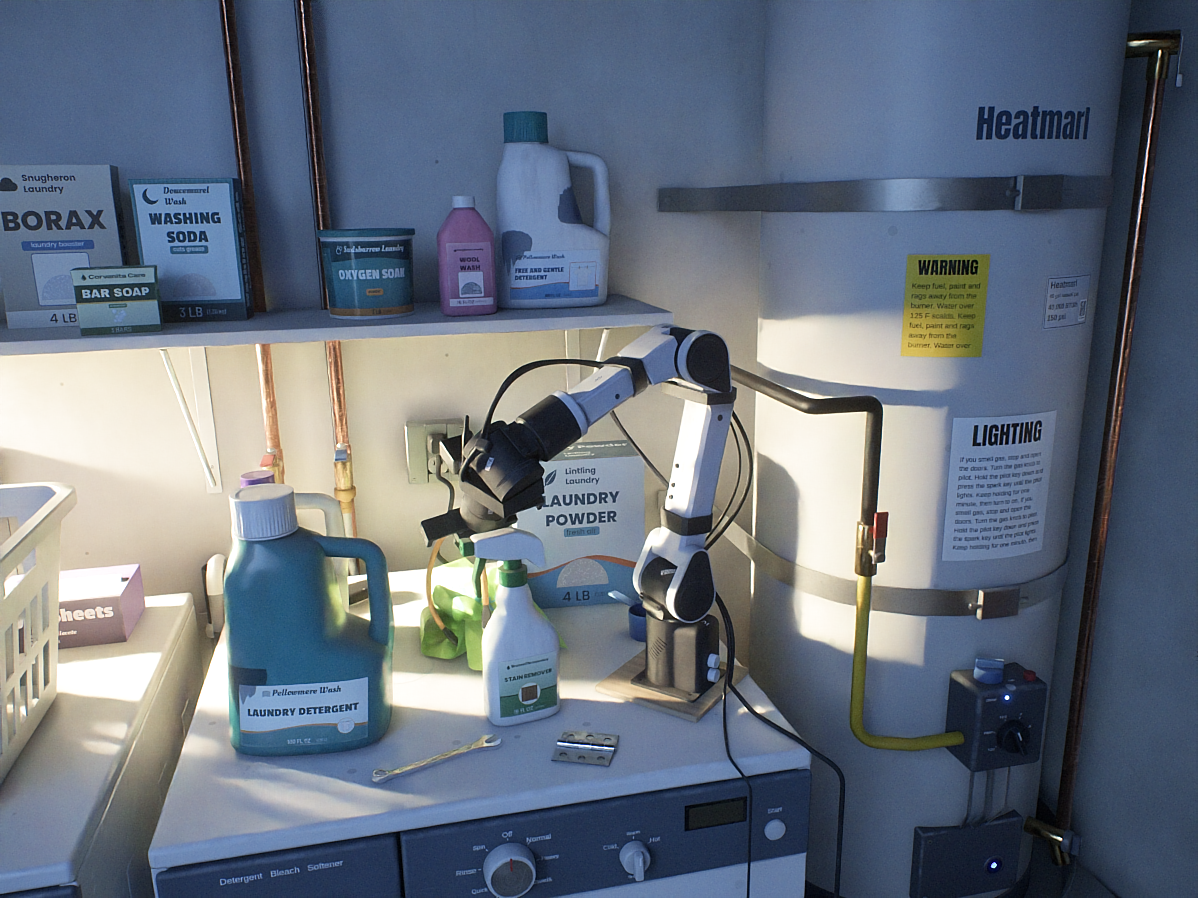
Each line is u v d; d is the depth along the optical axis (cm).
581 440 167.1
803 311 132.1
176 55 142.6
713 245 169.0
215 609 153.4
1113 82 120.9
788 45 127.7
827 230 126.4
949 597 130.7
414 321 133.6
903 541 130.2
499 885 96.8
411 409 163.8
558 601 142.5
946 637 132.6
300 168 150.4
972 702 129.2
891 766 139.0
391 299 136.7
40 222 130.7
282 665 102.3
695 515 112.4
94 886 94.3
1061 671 168.0
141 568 160.0
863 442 129.3
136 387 152.8
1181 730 143.1
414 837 95.9
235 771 102.5
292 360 157.3
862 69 118.7
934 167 117.4
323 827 93.5
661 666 115.9
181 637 140.9
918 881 140.9
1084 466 158.7
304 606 101.4
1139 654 150.1
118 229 133.9
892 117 117.9
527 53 153.9
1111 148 125.0
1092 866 164.1
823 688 141.5
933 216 118.8
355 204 153.6
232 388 156.2
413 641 132.4
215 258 135.9
